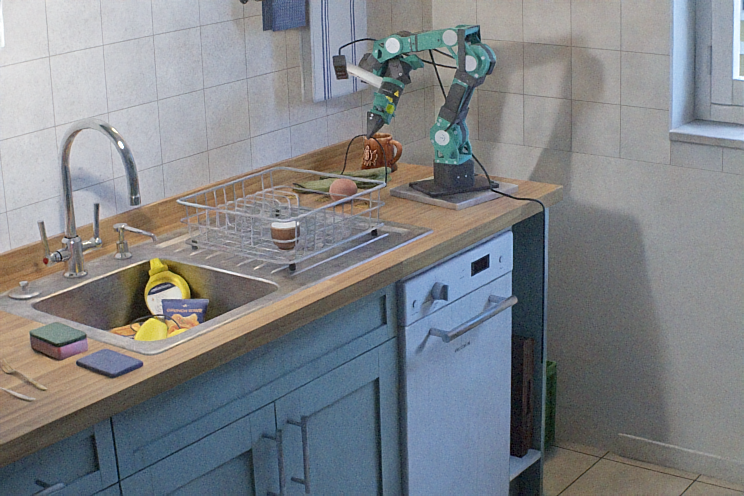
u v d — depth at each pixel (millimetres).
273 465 2381
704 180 3245
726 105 3319
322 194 3062
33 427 1834
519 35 3465
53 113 2555
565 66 3405
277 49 3097
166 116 2825
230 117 2998
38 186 2553
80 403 1918
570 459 3606
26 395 1949
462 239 2733
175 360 2082
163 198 2858
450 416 2863
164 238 2750
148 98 2770
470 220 2818
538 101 3485
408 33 2995
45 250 2446
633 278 3450
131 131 2744
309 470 2403
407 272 2579
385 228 2783
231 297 2526
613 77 3326
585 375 3627
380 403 2646
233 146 3023
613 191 3418
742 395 3333
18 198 2514
